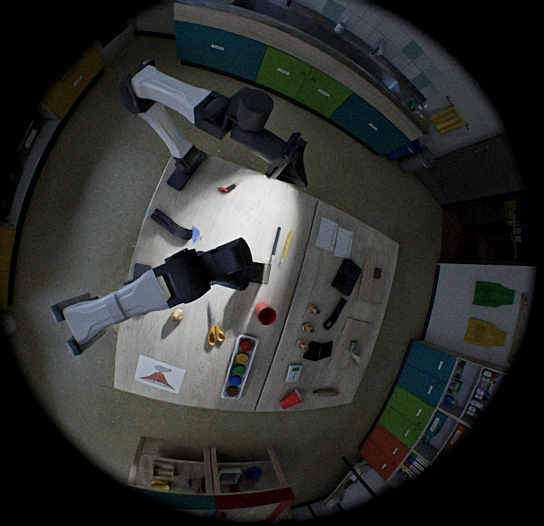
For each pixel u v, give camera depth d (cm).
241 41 87.3
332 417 160.5
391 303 182.3
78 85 73.1
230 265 28.9
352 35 83.4
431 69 78.7
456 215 257.1
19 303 74.4
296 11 73.5
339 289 82.3
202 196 68.3
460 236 262.3
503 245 317.7
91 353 96.3
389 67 98.2
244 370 70.2
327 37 88.0
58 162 87.6
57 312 17.2
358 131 149.7
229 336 70.8
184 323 65.7
